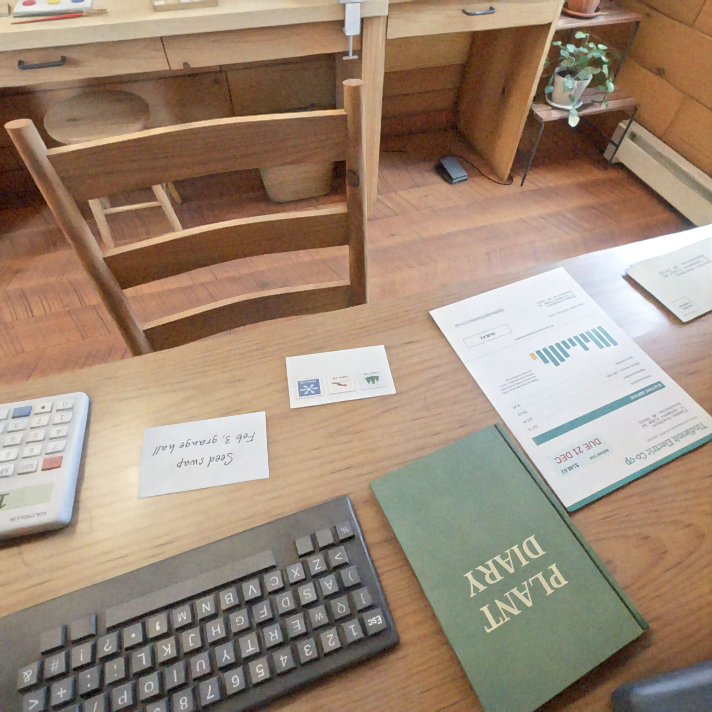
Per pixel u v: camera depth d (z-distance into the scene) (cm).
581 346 55.6
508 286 61.0
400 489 42.7
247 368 52.7
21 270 165.7
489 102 201.5
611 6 184.6
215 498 43.7
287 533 40.8
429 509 41.6
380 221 187.3
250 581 37.9
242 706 33.5
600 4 185.6
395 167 211.0
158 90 181.8
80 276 164.6
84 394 48.9
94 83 173.4
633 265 64.2
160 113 188.6
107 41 115.5
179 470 45.0
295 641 35.9
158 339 69.9
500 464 44.4
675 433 48.6
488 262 174.1
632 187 205.9
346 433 48.1
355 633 35.9
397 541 41.7
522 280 61.7
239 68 185.2
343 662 35.2
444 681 35.6
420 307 58.9
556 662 34.9
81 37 111.1
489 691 33.8
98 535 41.4
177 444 46.6
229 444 46.7
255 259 172.0
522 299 59.8
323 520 41.5
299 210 190.3
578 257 65.4
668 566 41.0
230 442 46.9
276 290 72.4
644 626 36.6
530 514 41.6
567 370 53.4
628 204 198.2
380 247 177.7
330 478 45.1
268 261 171.6
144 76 176.7
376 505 43.6
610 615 36.9
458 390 51.6
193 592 37.3
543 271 63.5
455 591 37.7
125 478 44.6
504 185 204.5
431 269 171.0
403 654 36.6
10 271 165.3
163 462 45.4
